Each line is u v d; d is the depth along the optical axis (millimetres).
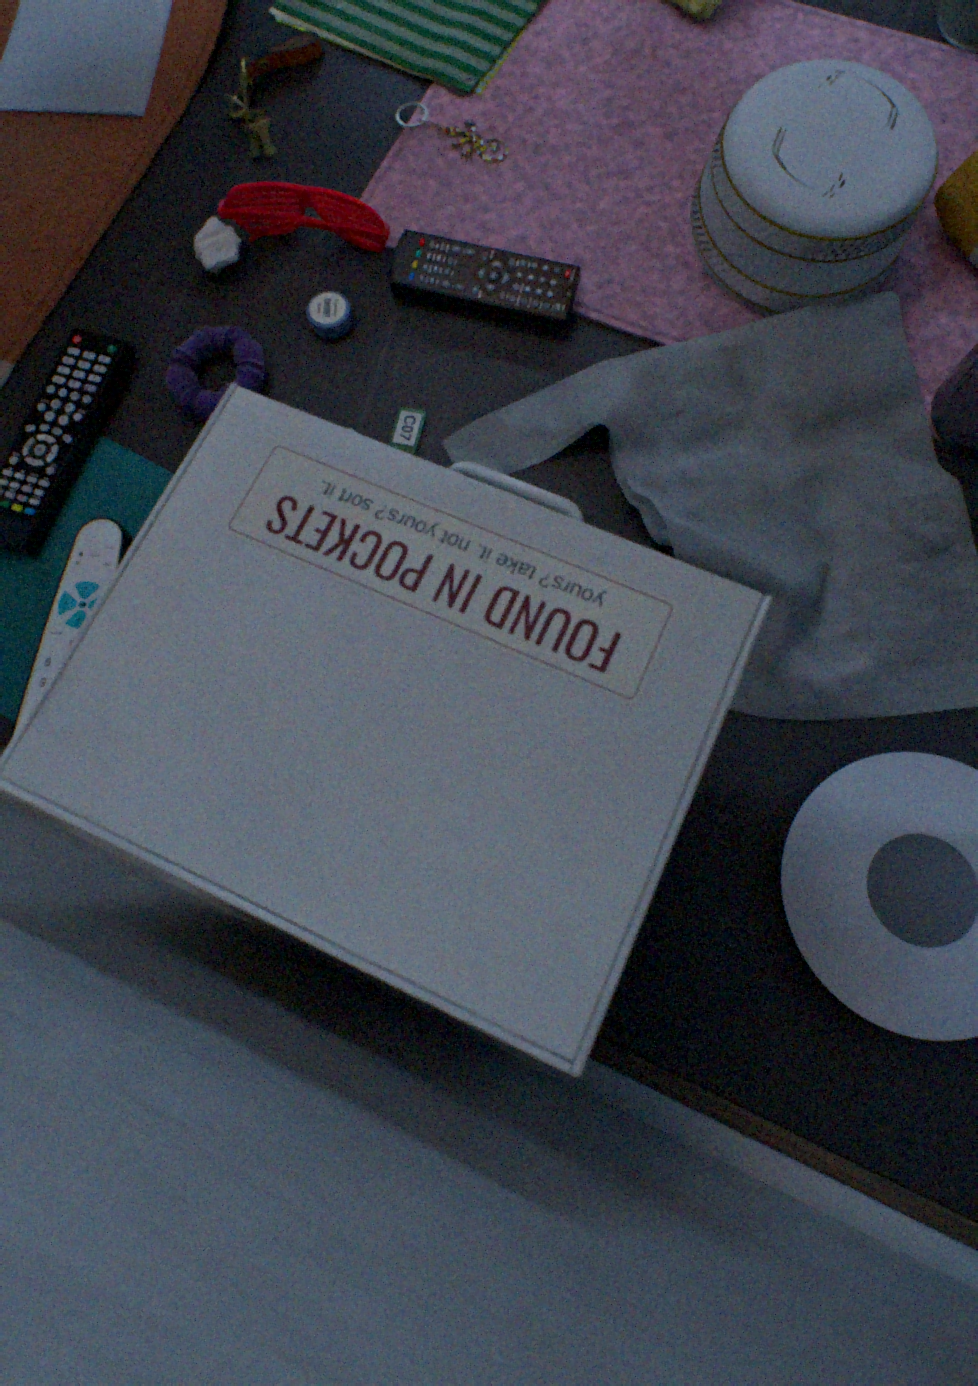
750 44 727
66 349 648
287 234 698
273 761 320
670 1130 507
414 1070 388
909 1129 501
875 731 566
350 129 725
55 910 374
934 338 636
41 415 633
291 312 677
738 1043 518
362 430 645
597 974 295
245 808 316
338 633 333
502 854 308
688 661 324
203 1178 208
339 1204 227
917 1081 508
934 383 631
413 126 713
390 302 676
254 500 350
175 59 749
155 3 768
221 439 359
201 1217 191
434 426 643
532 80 726
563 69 728
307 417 360
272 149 716
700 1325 258
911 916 518
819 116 584
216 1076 274
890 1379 286
